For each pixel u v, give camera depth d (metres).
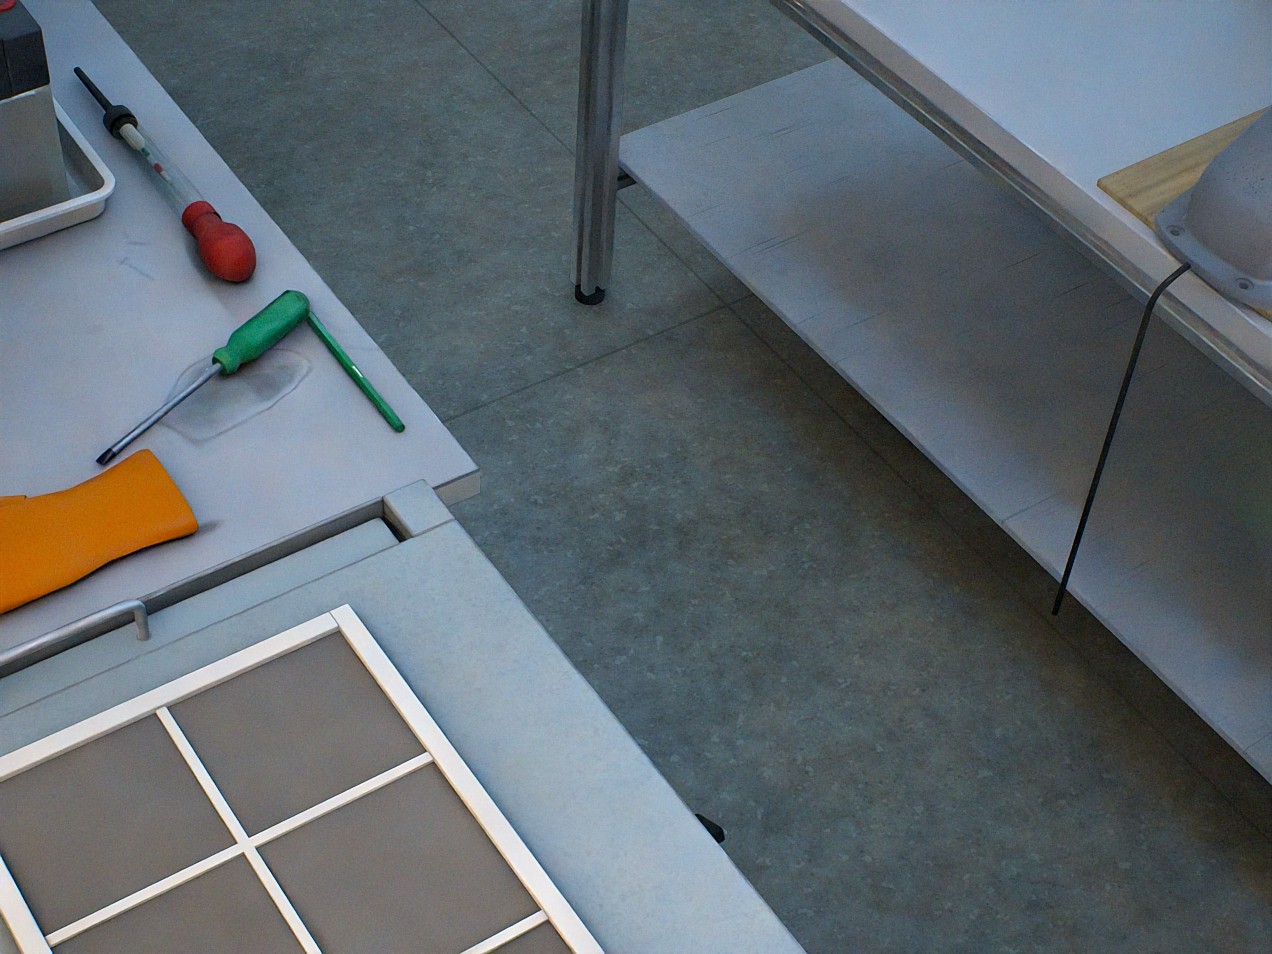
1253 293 1.686
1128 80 1.922
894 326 2.392
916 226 2.524
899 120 2.677
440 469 1.402
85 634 1.147
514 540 2.438
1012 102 1.885
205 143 1.639
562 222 2.858
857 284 2.441
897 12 1.979
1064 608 2.413
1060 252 2.506
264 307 1.507
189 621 1.159
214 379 1.451
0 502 1.336
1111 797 2.226
